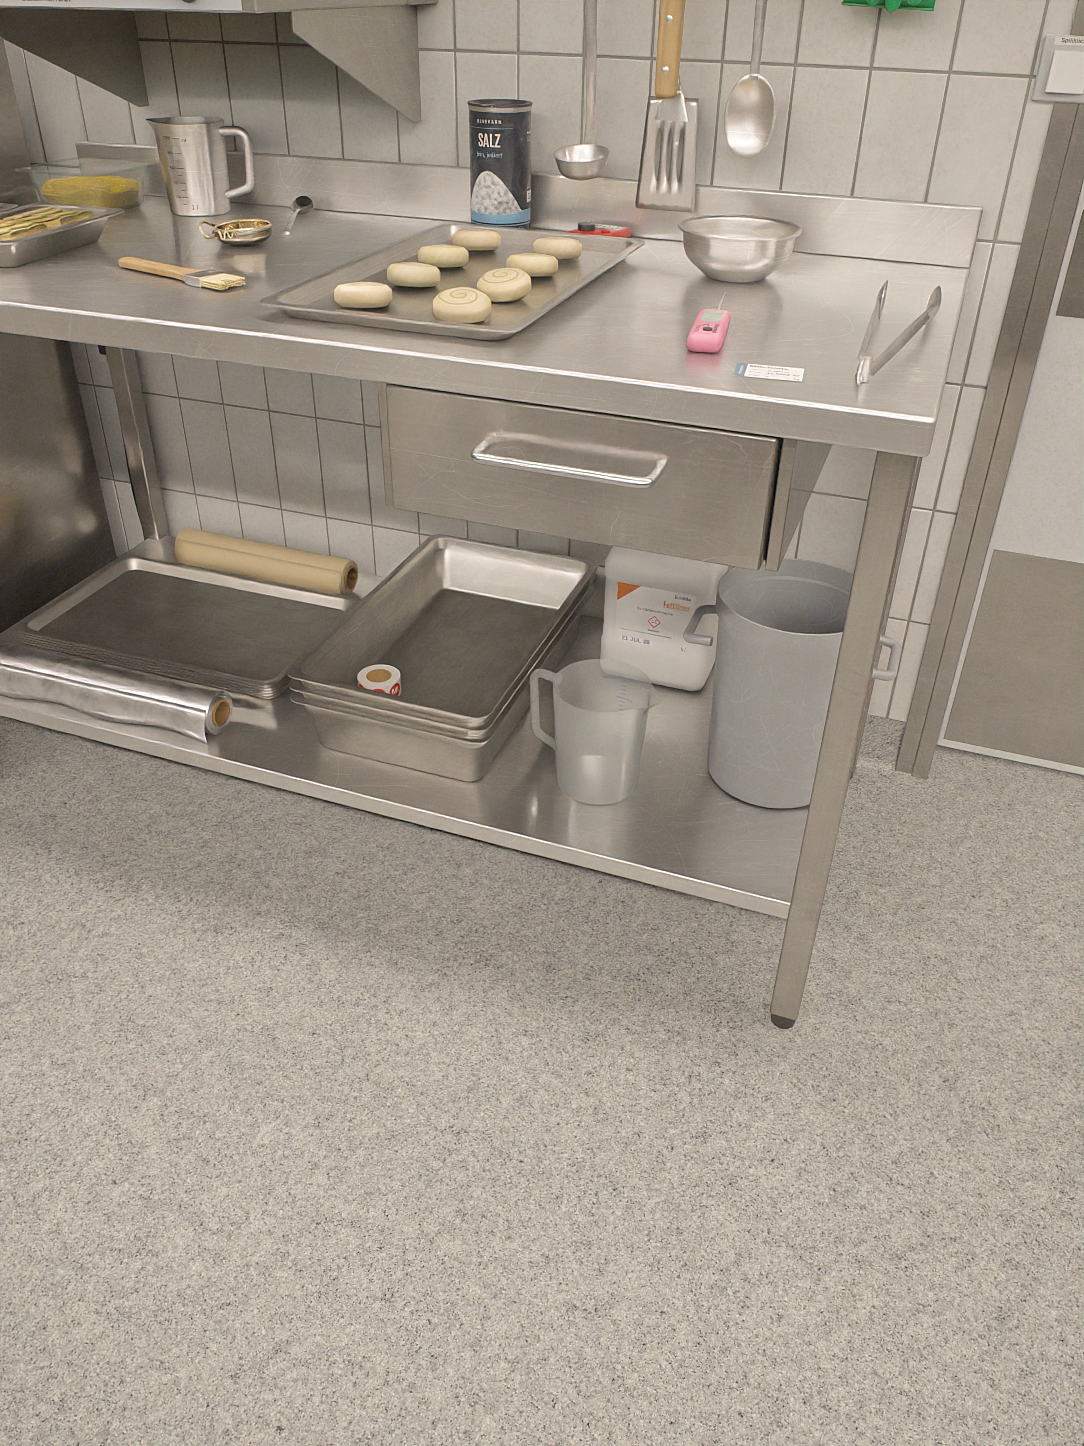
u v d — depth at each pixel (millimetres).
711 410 1113
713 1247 1306
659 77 1521
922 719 2001
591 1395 1168
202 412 2205
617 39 1596
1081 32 1401
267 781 1694
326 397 2087
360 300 1300
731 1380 1182
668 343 1234
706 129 1619
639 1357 1201
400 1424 1142
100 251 1585
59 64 1700
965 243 1553
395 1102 1467
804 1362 1198
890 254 1594
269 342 1250
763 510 1165
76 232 1576
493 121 1595
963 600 1856
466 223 1782
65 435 2154
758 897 1472
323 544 2275
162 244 1627
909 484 1103
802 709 1510
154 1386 1168
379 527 2205
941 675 1942
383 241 1660
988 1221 1337
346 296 1302
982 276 1594
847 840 1918
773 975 1660
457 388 1199
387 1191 1360
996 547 1893
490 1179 1376
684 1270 1283
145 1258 1284
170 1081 1488
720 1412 1156
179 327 1281
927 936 1731
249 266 1516
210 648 1929
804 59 1529
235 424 2192
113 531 2461
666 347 1221
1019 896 1808
